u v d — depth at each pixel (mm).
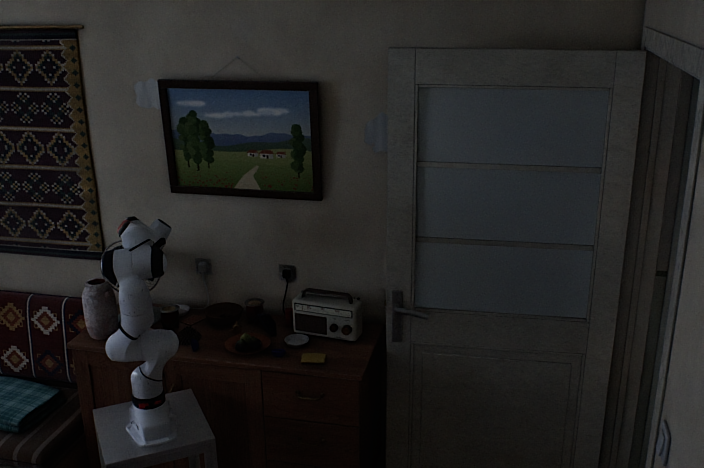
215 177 3236
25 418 3196
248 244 3323
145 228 2666
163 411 2711
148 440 2663
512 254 2868
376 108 3001
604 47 2740
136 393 2696
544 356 2967
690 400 1655
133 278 2522
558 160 2722
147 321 2572
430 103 2743
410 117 2755
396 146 2799
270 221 3264
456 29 2836
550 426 3056
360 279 3257
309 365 2943
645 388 3127
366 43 2928
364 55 2945
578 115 2658
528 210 2802
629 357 2934
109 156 3338
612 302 2836
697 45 1809
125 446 2650
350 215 3172
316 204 3191
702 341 1590
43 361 3554
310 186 3154
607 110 2620
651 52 2570
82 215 3454
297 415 2998
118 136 3296
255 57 3045
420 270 2960
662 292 2981
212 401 3080
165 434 2684
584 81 2600
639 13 2676
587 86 2604
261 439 3076
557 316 2908
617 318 2901
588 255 2814
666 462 1837
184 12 3050
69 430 3252
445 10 2823
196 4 3028
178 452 2656
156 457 2625
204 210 3318
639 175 2711
